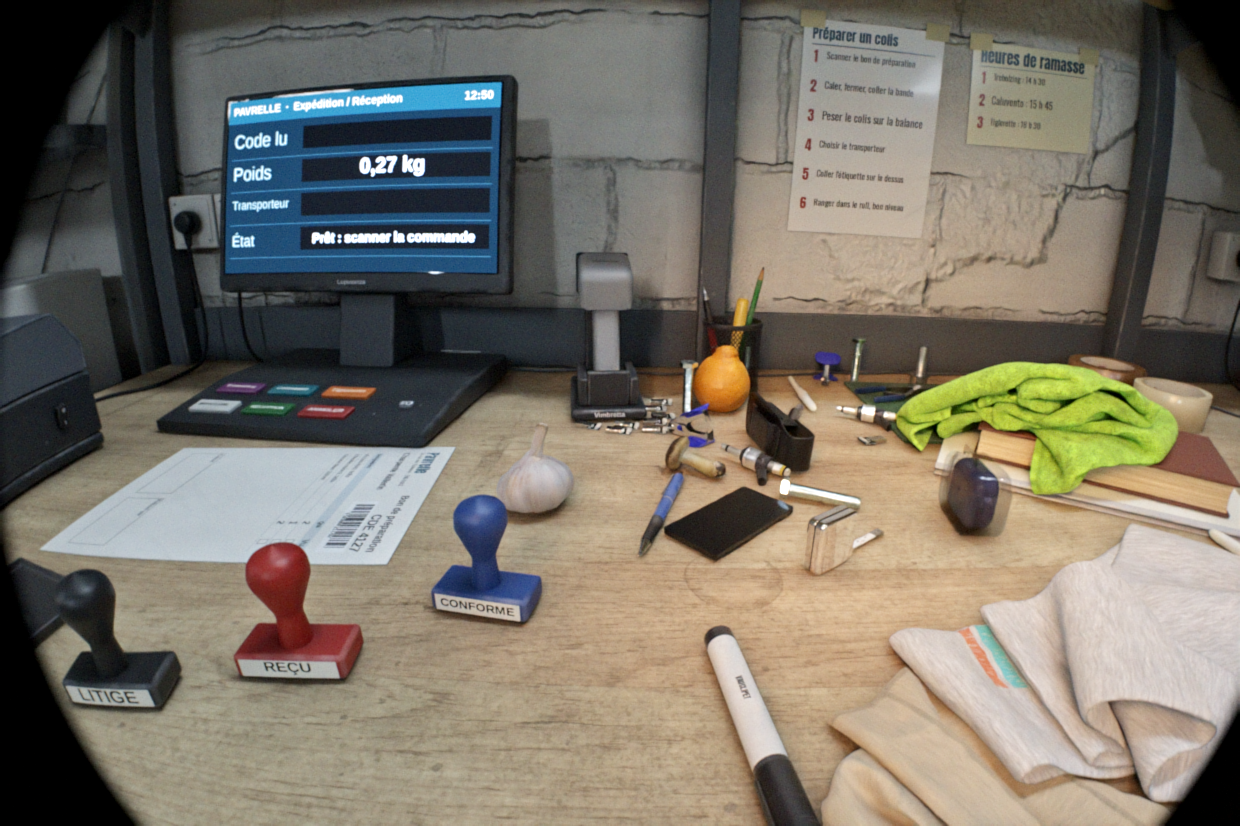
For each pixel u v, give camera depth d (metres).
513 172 0.697
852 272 0.877
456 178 0.690
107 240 0.857
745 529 0.433
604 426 0.654
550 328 0.891
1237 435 0.658
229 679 0.280
